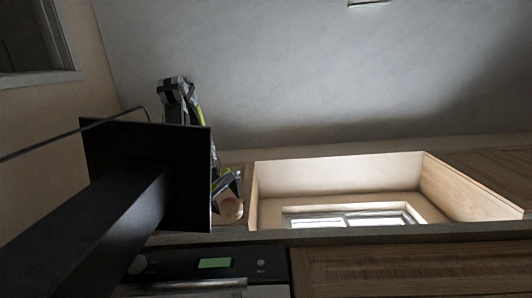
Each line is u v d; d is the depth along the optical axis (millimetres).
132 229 407
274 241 639
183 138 540
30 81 1328
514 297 477
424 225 645
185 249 629
